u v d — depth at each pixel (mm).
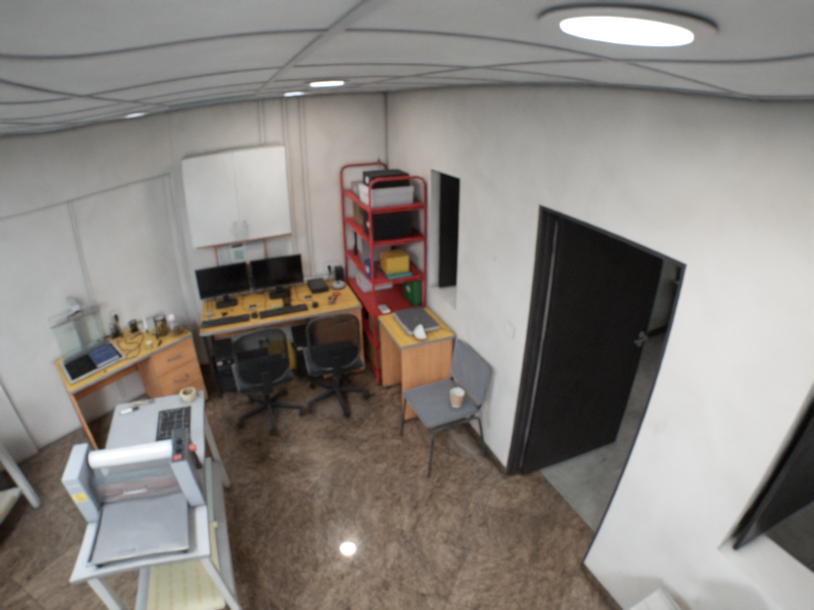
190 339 3570
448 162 3161
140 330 3586
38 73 545
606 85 1626
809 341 1040
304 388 4107
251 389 3339
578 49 730
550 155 2114
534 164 2250
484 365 3011
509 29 594
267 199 3723
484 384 3013
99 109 1490
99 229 3196
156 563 1478
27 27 340
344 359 3534
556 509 2766
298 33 581
